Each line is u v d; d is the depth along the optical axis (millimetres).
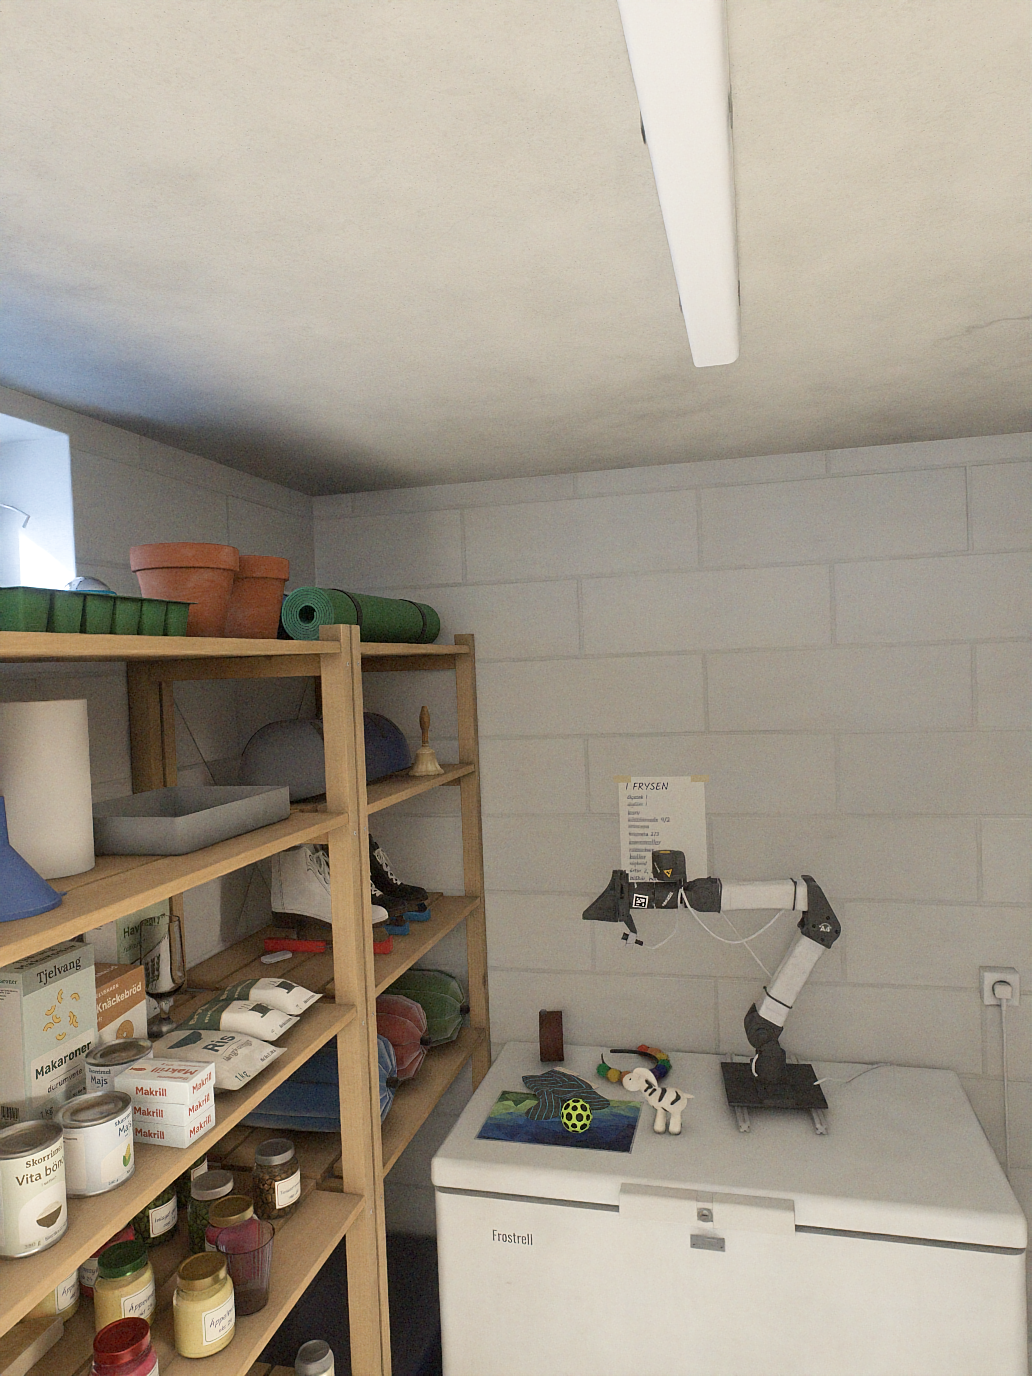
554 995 2383
